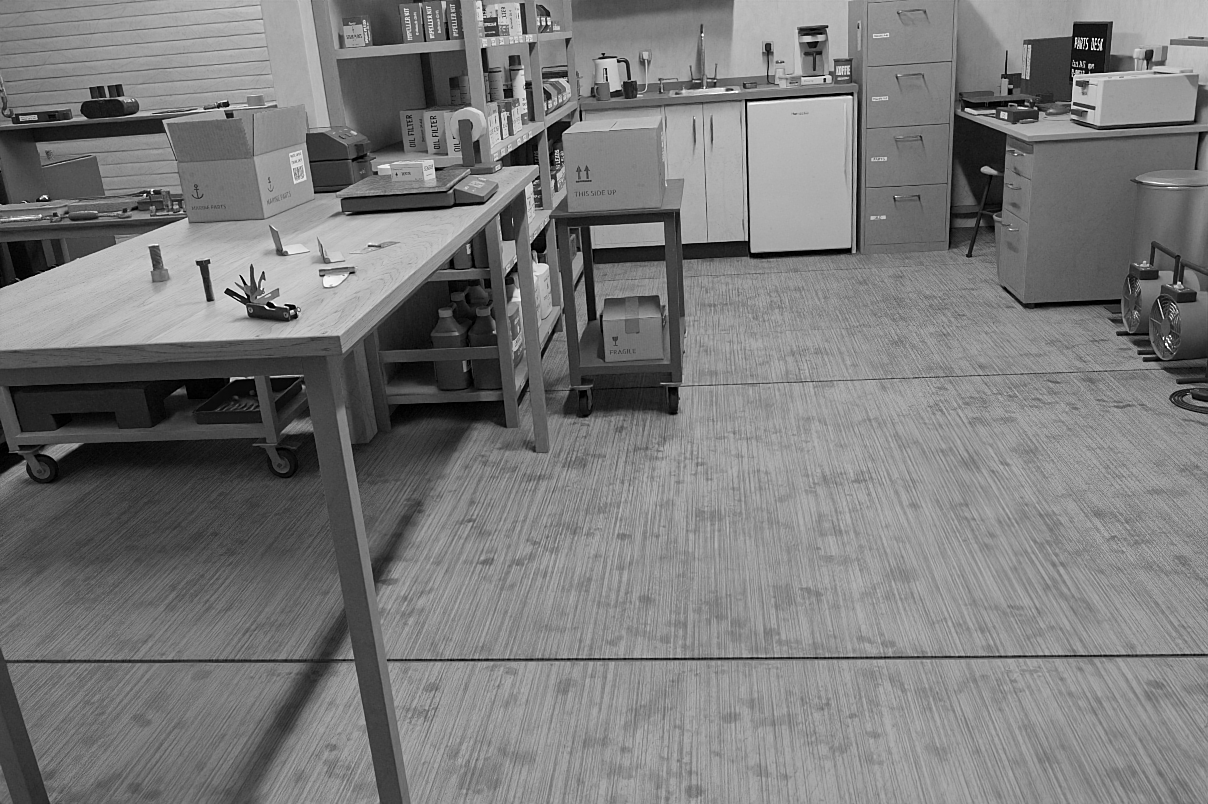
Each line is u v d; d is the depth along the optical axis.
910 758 1.858
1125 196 4.269
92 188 3.981
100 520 3.093
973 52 5.867
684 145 5.647
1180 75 4.096
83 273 1.991
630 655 2.229
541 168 4.430
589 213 3.309
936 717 1.960
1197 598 2.273
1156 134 4.174
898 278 5.149
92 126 3.465
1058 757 1.832
